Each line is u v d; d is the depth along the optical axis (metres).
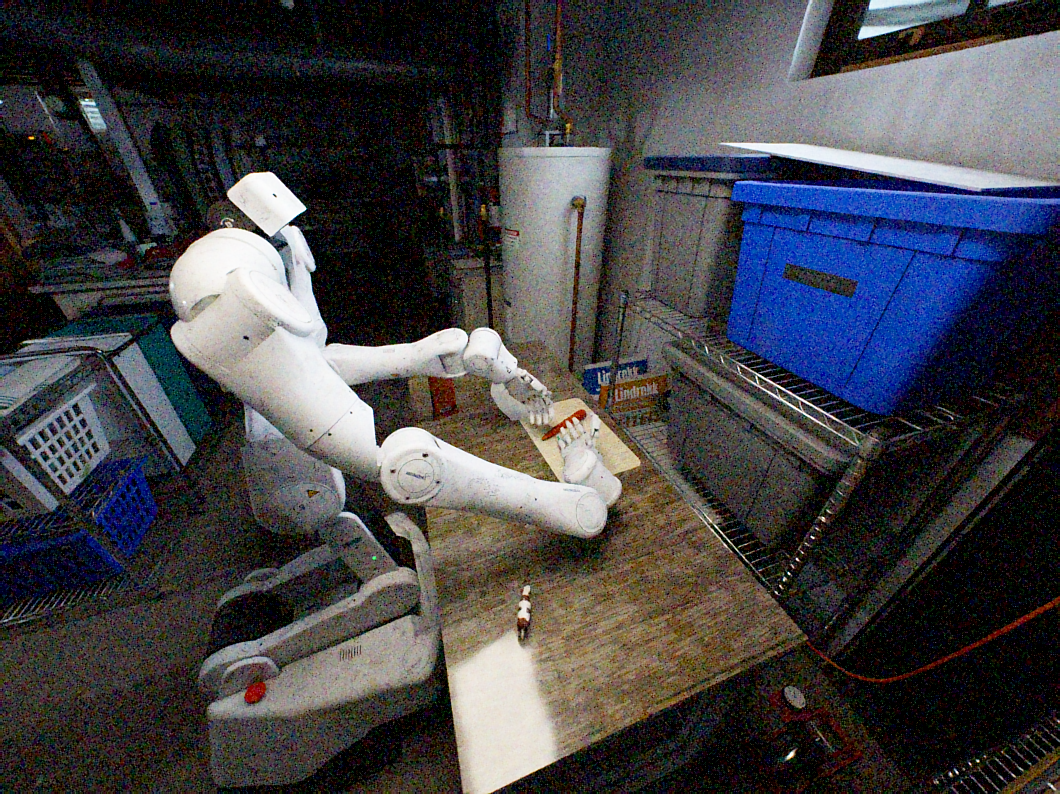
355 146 5.883
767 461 0.868
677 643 0.569
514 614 0.606
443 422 1.048
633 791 0.833
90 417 1.356
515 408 1.103
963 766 0.826
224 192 2.936
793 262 0.725
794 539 0.934
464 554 0.698
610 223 2.107
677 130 1.520
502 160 1.580
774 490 0.873
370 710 0.890
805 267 0.706
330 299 4.460
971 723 0.911
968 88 0.762
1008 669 0.832
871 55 0.970
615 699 0.511
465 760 0.459
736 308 0.882
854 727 1.098
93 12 2.652
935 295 0.538
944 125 0.803
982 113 0.750
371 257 6.366
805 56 1.071
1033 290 0.554
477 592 0.637
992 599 0.837
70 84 4.818
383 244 6.439
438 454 0.500
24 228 2.612
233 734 0.849
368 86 5.108
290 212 0.526
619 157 1.921
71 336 1.547
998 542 0.812
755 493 0.928
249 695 0.843
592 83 1.959
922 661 0.944
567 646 0.566
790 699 1.116
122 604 1.404
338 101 5.702
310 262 0.783
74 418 1.291
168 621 1.353
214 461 2.069
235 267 0.407
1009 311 0.568
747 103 1.217
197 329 0.380
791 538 0.921
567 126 1.521
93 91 2.439
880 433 0.603
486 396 1.163
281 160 5.831
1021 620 0.708
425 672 0.899
